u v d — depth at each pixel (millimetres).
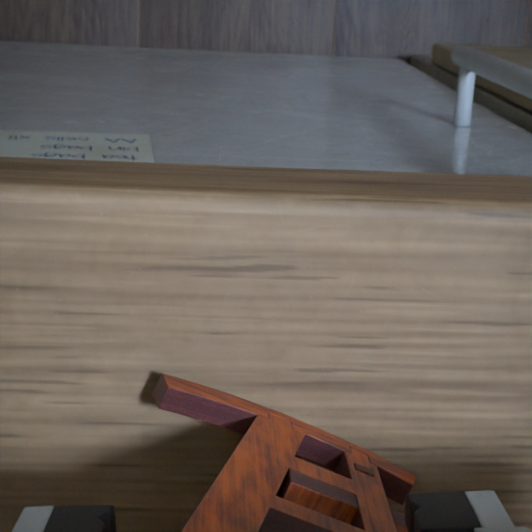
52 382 214
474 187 221
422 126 609
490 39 1073
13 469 219
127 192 206
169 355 213
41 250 206
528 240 210
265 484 182
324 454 213
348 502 190
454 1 1061
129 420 217
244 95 706
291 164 480
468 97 609
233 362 214
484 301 213
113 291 209
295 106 666
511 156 526
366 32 1065
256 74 833
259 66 894
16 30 1048
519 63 811
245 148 514
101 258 207
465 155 523
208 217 206
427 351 216
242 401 213
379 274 211
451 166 493
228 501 171
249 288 210
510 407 220
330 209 207
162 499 222
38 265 207
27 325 210
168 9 1050
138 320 211
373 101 707
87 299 209
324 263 210
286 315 212
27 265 207
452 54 622
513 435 222
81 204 204
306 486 189
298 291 211
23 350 212
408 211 208
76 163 226
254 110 640
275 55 999
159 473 220
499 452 223
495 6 1064
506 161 512
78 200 204
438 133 587
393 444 221
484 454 223
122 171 220
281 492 191
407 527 178
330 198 208
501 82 521
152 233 206
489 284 213
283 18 1057
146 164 228
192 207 206
